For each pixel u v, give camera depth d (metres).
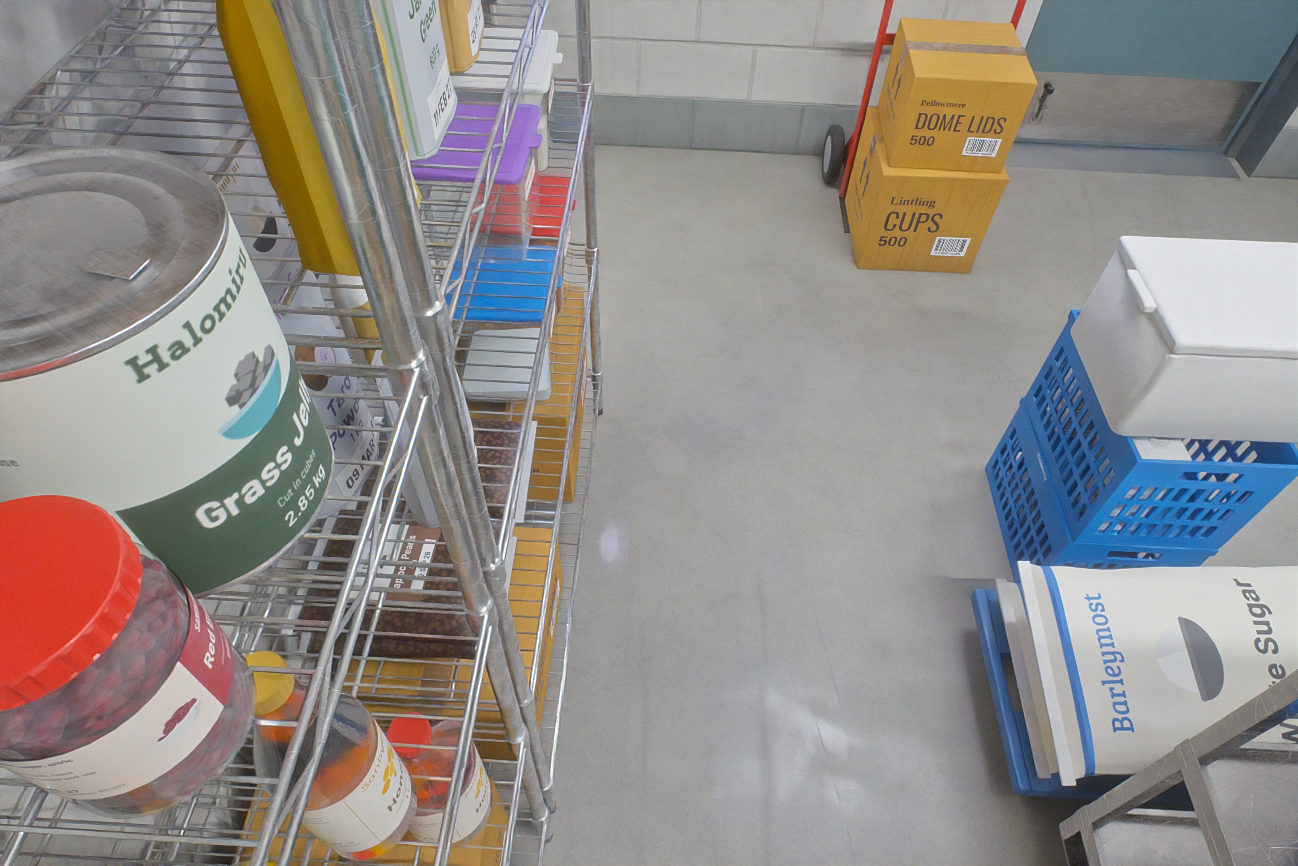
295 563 1.447
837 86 2.879
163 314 0.332
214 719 0.363
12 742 0.303
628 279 2.611
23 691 0.278
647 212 2.840
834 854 1.558
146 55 0.969
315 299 0.828
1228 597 1.451
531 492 1.843
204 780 0.377
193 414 0.367
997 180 2.387
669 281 2.609
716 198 2.902
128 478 0.365
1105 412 1.529
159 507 0.385
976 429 2.244
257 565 0.450
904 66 2.301
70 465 0.348
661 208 2.857
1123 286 1.487
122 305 0.334
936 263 2.638
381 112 0.471
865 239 2.574
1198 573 1.488
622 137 3.074
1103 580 1.497
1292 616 1.436
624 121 3.024
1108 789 1.510
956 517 2.057
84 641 0.288
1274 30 2.800
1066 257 2.734
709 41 2.781
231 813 1.270
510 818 1.065
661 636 1.834
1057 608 1.492
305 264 0.610
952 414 2.277
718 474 2.126
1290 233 2.848
